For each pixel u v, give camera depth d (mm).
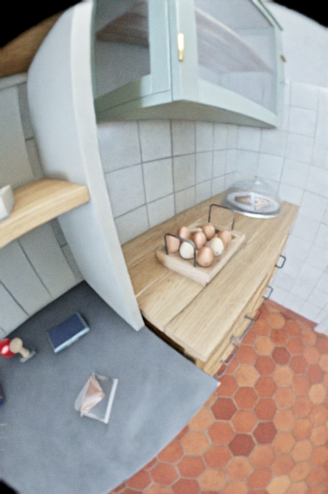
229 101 273
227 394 954
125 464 192
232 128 846
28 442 179
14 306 384
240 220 743
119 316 451
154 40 142
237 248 590
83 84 122
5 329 371
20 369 310
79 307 472
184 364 353
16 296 383
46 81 136
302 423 710
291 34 288
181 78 177
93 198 209
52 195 184
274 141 801
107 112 294
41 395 274
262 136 827
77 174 203
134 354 372
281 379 977
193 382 323
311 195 828
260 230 678
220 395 954
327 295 1032
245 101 312
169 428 252
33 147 288
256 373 1039
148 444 227
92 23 137
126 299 340
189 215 785
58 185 225
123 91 240
